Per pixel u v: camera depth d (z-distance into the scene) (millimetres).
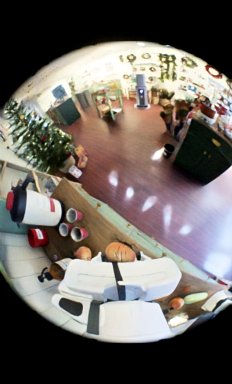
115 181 1375
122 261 163
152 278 104
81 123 2143
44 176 783
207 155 748
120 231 351
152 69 956
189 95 1326
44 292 107
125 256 169
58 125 2574
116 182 1368
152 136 1570
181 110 976
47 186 861
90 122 2058
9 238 154
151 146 1494
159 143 1498
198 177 1124
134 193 1284
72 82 1987
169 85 1378
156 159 1402
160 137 1543
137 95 1531
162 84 1464
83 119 2225
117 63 966
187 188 1201
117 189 1333
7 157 448
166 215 1140
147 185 1294
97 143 1691
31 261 203
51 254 341
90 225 371
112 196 1312
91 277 101
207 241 920
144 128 1669
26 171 545
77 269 109
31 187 460
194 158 939
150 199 1231
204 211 1063
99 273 111
